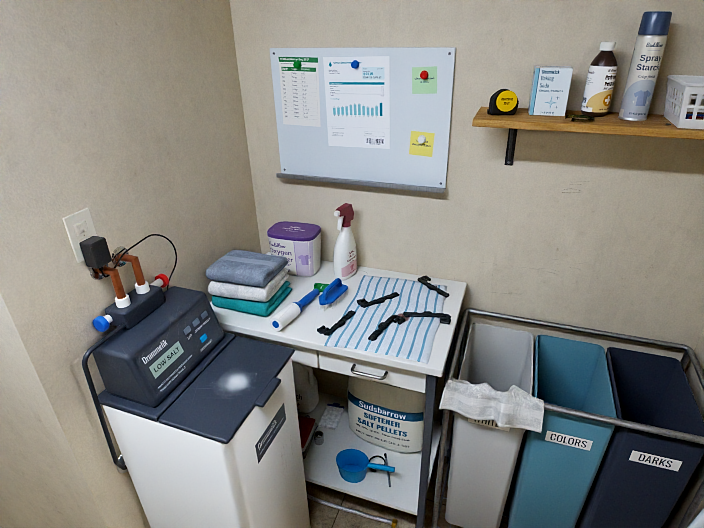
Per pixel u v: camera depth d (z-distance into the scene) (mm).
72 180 1033
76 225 1050
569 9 1170
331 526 1763
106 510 1269
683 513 1354
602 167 1311
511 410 1238
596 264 1442
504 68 1284
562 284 1511
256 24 1468
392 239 1653
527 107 1308
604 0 1137
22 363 1017
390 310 1474
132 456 1226
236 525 1202
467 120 1381
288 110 1552
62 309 1055
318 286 1611
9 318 947
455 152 1437
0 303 933
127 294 1207
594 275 1460
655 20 1035
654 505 1291
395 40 1348
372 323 1413
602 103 1162
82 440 1159
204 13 1362
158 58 1220
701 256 1326
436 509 1588
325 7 1373
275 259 1490
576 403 1625
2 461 1342
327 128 1534
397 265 1695
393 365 1272
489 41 1266
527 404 1234
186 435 1082
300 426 1831
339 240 1598
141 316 1182
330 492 1892
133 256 1175
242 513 1180
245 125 1648
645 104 1116
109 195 1135
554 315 1570
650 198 1304
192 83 1359
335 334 1368
